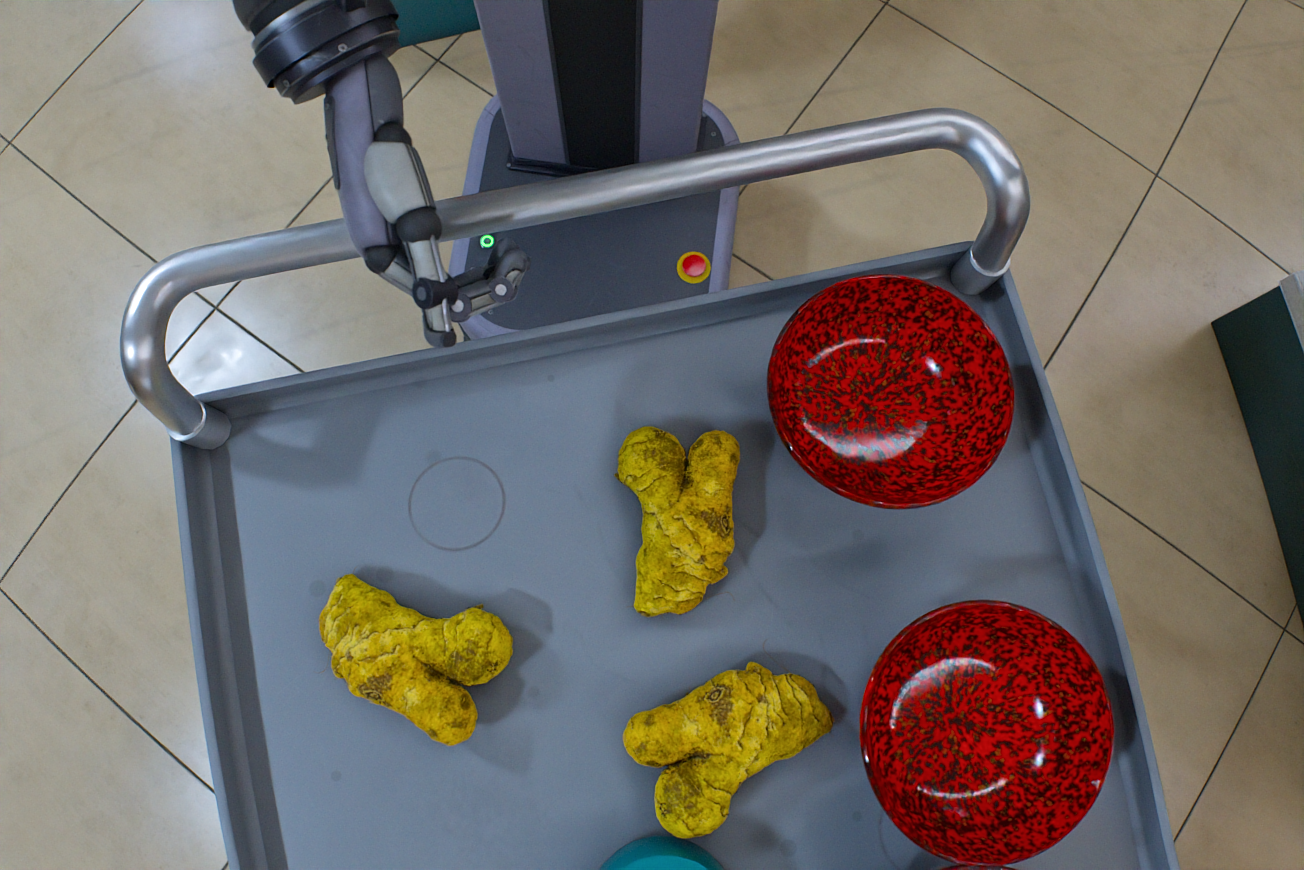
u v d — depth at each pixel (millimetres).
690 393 496
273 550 472
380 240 362
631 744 423
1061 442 469
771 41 1538
